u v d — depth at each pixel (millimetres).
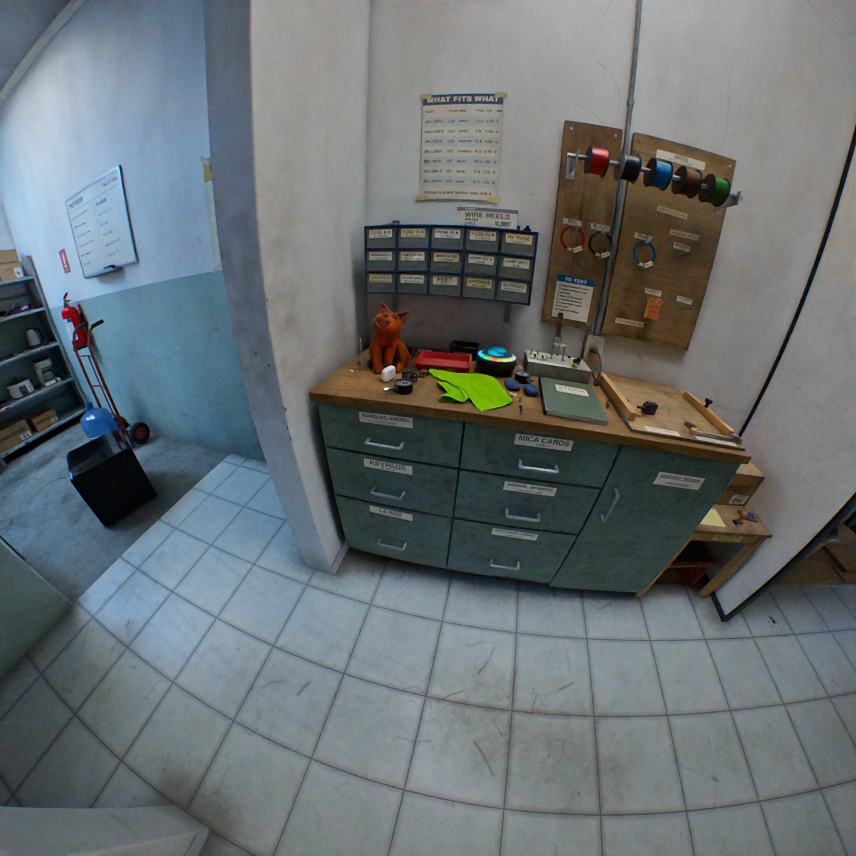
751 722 594
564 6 492
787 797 362
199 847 354
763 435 974
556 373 1042
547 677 901
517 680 901
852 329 553
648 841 398
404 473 983
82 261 1381
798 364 794
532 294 1092
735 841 325
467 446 877
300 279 766
